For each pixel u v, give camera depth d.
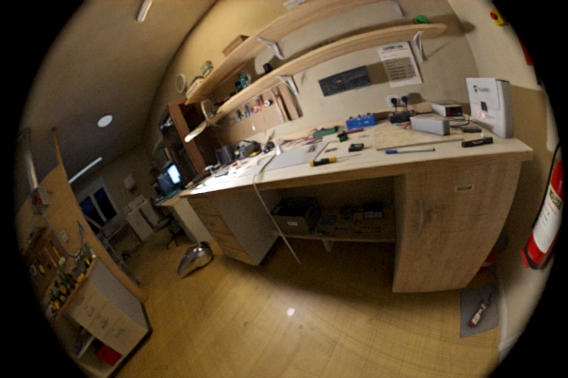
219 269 1.439
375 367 0.339
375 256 0.967
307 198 1.357
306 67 0.817
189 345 0.660
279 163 0.697
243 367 0.513
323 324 0.692
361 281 0.852
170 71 1.393
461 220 0.292
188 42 1.051
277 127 1.224
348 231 1.044
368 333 0.534
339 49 0.598
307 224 1.157
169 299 1.155
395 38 0.449
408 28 0.315
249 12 0.714
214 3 0.694
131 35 0.453
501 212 0.176
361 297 0.753
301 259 1.237
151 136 2.658
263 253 1.301
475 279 0.362
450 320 0.310
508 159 0.113
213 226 1.169
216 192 0.782
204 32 0.930
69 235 0.484
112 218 2.554
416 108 0.661
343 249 1.157
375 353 0.412
